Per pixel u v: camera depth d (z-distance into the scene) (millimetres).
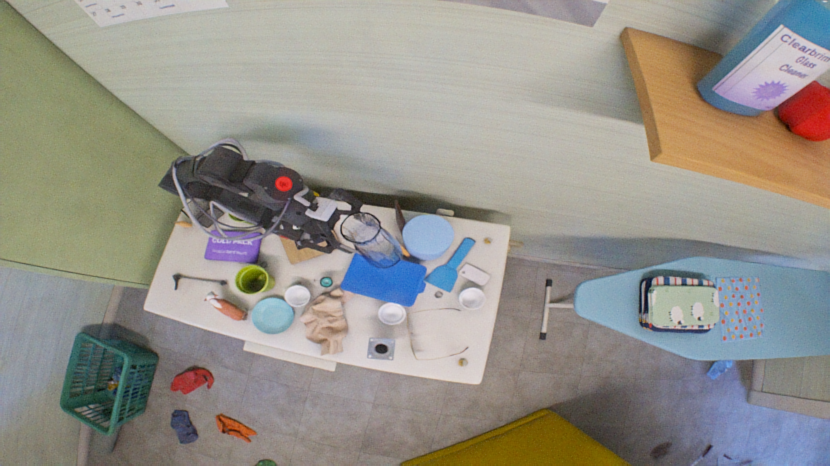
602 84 433
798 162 240
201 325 839
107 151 692
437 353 800
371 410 1466
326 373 1542
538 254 1600
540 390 1470
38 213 539
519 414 1429
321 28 421
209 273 895
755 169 237
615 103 466
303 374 1541
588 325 1581
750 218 725
